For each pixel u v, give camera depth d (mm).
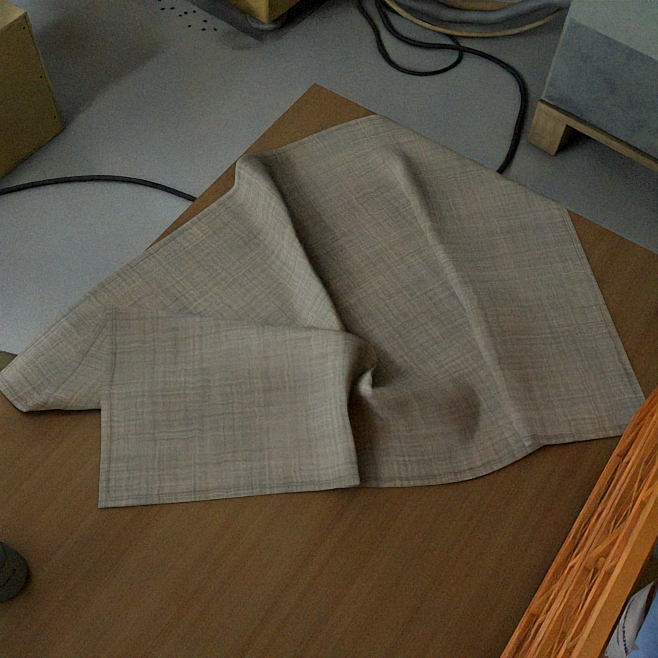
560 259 848
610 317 812
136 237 1773
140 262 832
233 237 852
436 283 828
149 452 724
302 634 648
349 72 2063
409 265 839
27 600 656
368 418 746
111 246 1758
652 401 675
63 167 1873
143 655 637
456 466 725
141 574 670
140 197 1832
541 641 484
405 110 1997
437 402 733
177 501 702
